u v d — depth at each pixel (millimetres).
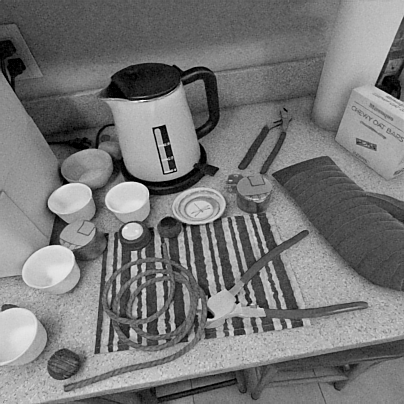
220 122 779
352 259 494
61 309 494
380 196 565
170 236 544
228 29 678
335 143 700
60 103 734
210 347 443
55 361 410
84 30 636
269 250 532
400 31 713
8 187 459
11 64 640
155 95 488
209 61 729
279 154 689
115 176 680
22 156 511
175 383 1200
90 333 467
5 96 484
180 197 604
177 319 468
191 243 552
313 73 775
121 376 427
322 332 445
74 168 673
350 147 670
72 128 793
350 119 638
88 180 610
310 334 445
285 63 751
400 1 510
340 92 648
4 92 483
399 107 554
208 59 725
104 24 633
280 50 735
